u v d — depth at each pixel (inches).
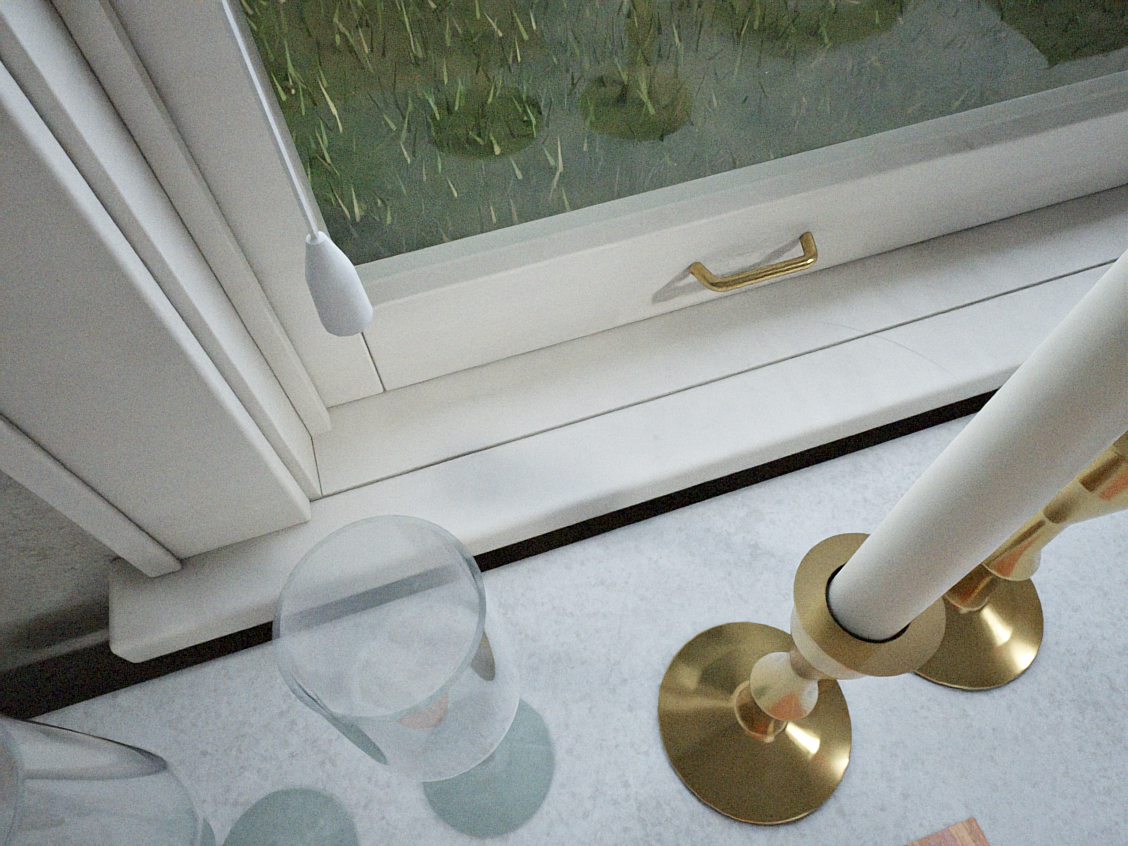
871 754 13.69
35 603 15.36
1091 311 4.24
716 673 14.11
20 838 13.29
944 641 14.37
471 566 21.08
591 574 15.63
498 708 14.26
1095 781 13.37
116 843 13.21
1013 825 13.04
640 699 14.29
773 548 15.84
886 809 13.22
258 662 14.83
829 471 16.77
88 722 14.30
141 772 13.81
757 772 13.22
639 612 15.18
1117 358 4.17
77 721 14.31
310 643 15.00
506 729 14.06
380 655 14.84
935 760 13.61
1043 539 11.93
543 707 14.25
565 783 13.55
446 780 13.63
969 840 12.90
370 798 13.50
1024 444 4.98
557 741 13.93
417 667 14.70
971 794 13.31
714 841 13.02
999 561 12.69
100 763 13.91
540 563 15.78
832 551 8.71
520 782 13.58
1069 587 15.25
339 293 7.81
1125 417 4.48
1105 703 14.06
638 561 15.75
